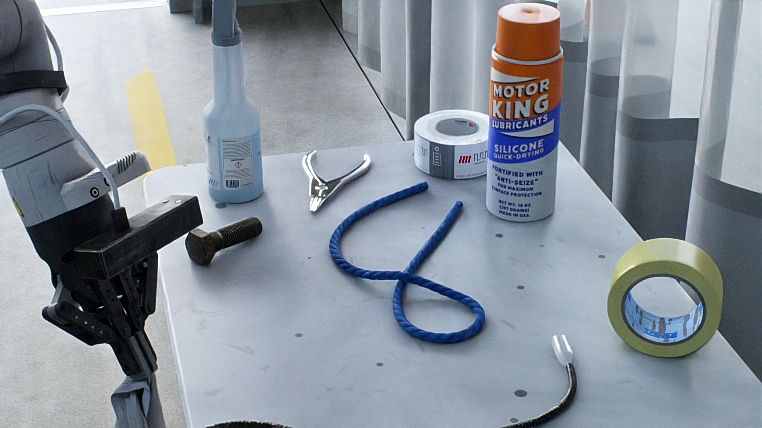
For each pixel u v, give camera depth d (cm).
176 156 352.5
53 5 453.1
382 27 353.8
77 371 268.3
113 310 117.5
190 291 151.5
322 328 144.8
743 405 132.4
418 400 133.4
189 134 364.1
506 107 158.7
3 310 288.1
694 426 129.6
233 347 141.7
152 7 450.9
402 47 347.8
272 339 143.0
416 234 162.5
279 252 158.9
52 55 414.2
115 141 360.6
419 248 159.5
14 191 115.3
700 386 135.2
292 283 152.8
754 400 133.1
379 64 381.1
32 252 309.5
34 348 275.5
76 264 116.4
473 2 287.7
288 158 180.7
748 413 131.3
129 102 382.9
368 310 147.8
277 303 149.2
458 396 134.0
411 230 163.3
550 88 157.6
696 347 138.1
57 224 114.7
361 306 148.5
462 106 302.5
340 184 172.5
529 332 143.9
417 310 147.8
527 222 164.9
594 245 159.9
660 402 132.9
